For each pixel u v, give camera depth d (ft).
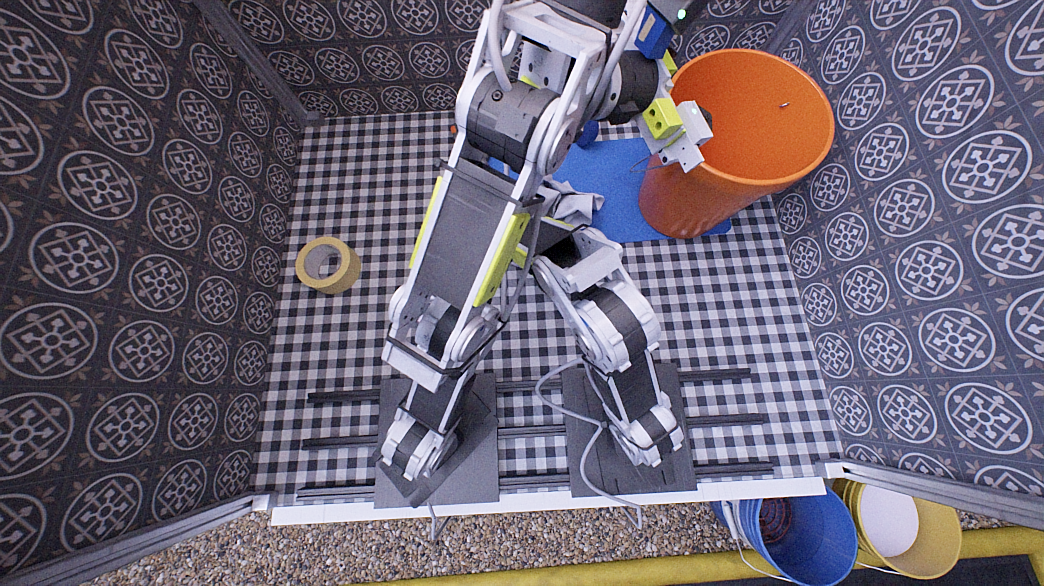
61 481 1.337
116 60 1.605
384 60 2.516
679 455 2.135
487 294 0.994
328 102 2.838
